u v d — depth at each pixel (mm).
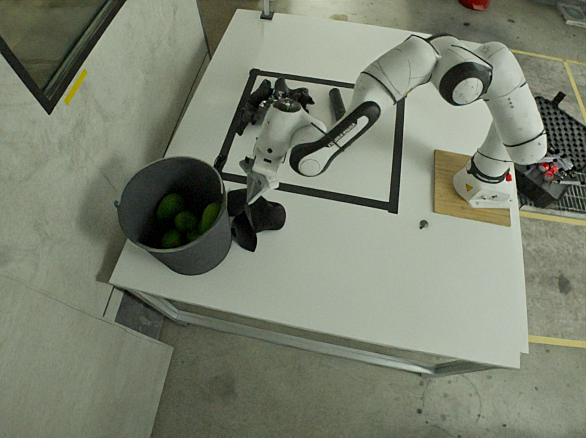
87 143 1043
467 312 1065
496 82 795
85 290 1129
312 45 1642
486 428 1577
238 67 1575
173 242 1096
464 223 1206
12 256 811
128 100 1228
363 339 1035
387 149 1354
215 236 972
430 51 755
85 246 1103
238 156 1344
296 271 1134
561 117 1959
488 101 868
